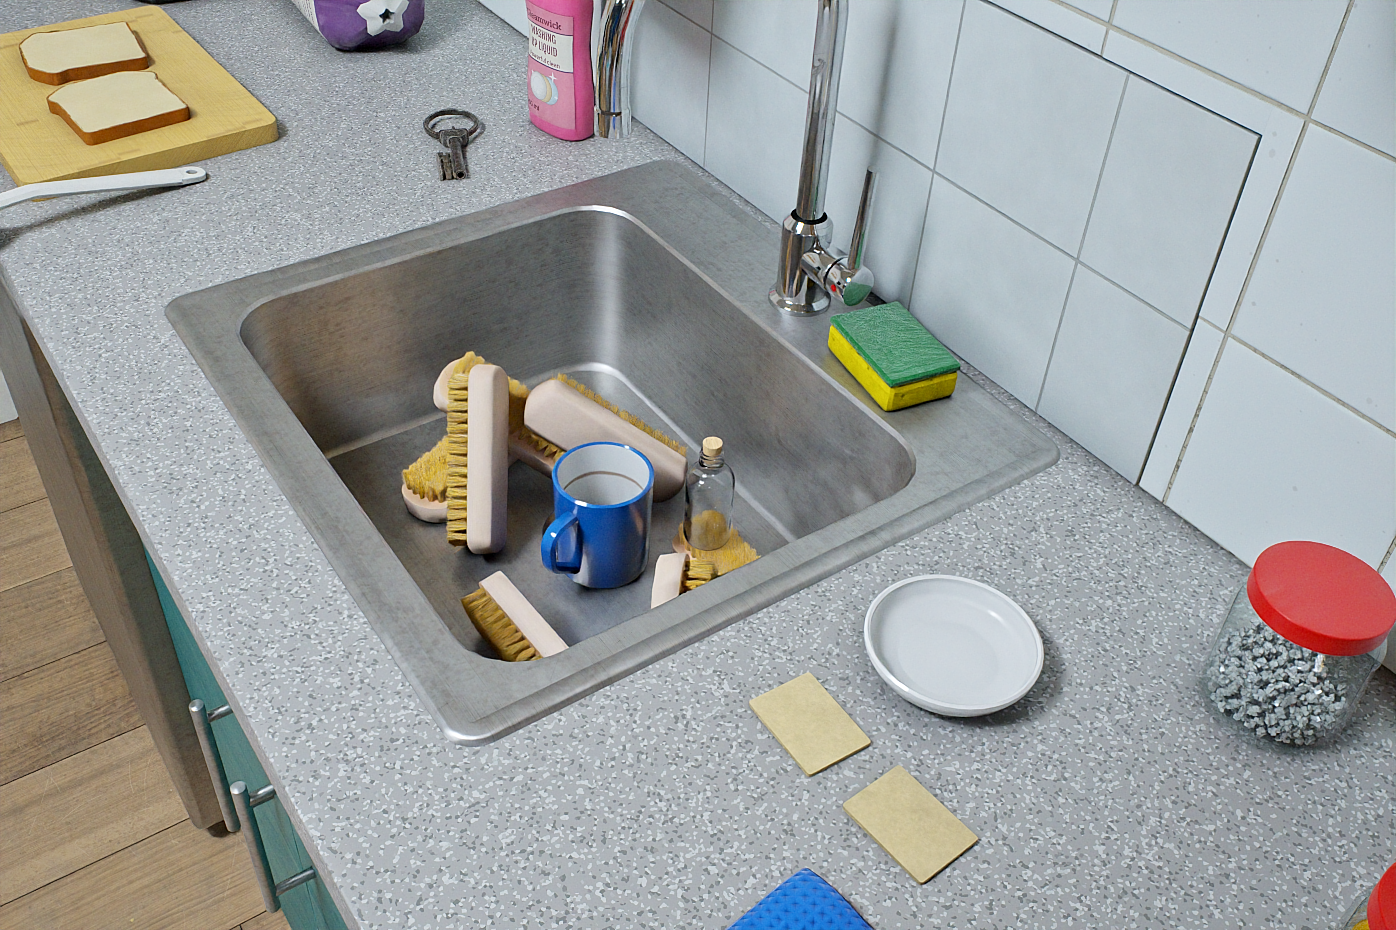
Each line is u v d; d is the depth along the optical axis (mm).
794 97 1139
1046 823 740
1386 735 800
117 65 1347
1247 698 778
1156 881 715
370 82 1411
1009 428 1007
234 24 1508
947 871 713
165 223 1175
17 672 1925
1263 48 762
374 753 754
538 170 1282
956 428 1003
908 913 693
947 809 740
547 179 1270
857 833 729
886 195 1082
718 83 1226
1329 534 839
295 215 1197
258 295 1093
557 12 1247
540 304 1263
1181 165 835
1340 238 763
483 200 1234
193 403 985
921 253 1071
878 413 1013
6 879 1673
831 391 1045
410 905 683
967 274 1034
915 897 701
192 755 1603
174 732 1564
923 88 1003
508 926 676
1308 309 796
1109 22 846
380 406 1214
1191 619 866
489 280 1214
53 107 1274
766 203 1228
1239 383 856
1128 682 822
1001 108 944
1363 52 714
